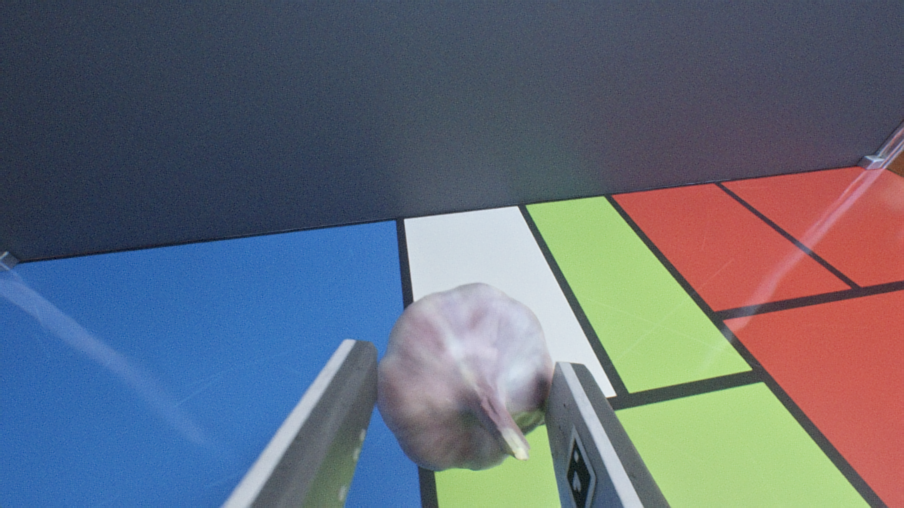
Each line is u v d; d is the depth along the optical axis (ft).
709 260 1.432
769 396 1.023
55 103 1.123
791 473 0.881
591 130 1.529
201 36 1.072
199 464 0.909
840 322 1.207
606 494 0.193
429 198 1.621
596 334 1.182
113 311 1.273
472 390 0.285
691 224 1.602
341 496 0.233
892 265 1.402
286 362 1.118
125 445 0.944
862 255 1.445
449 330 0.318
